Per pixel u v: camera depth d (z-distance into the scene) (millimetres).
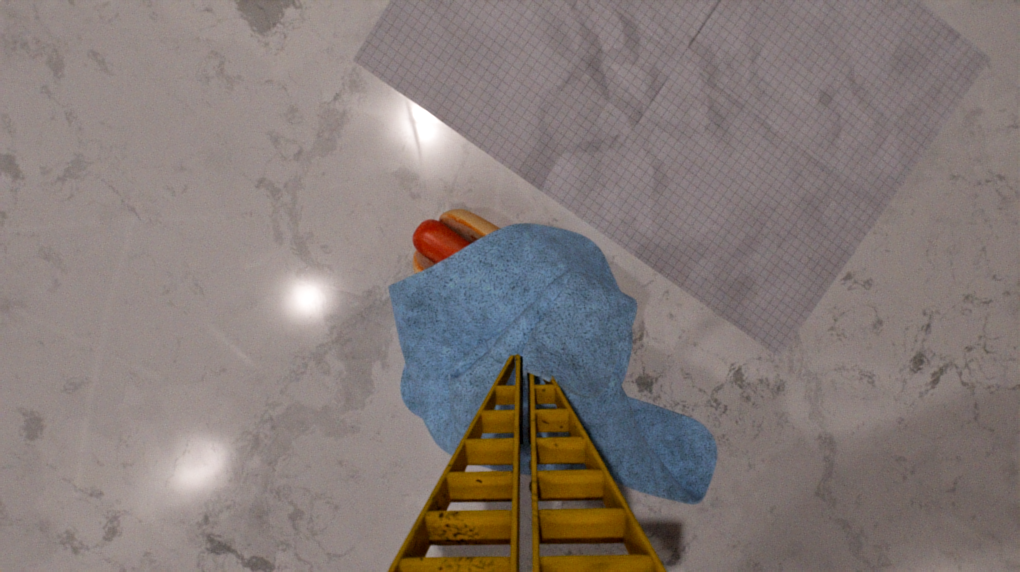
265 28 251
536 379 218
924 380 285
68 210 254
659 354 275
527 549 281
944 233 278
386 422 271
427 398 259
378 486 274
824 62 266
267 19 251
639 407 275
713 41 262
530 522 280
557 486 152
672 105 264
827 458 286
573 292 213
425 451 274
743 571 289
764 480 285
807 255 275
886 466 288
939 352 284
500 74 258
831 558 291
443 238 228
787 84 266
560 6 257
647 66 262
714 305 274
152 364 262
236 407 266
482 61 257
